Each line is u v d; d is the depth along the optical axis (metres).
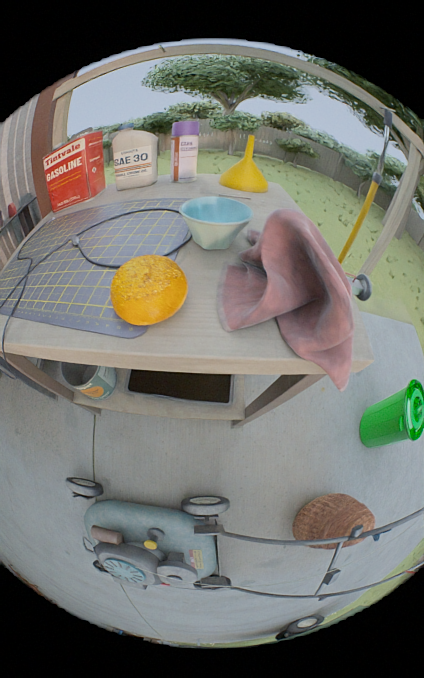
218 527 0.515
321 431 0.875
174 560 0.353
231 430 0.870
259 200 0.338
